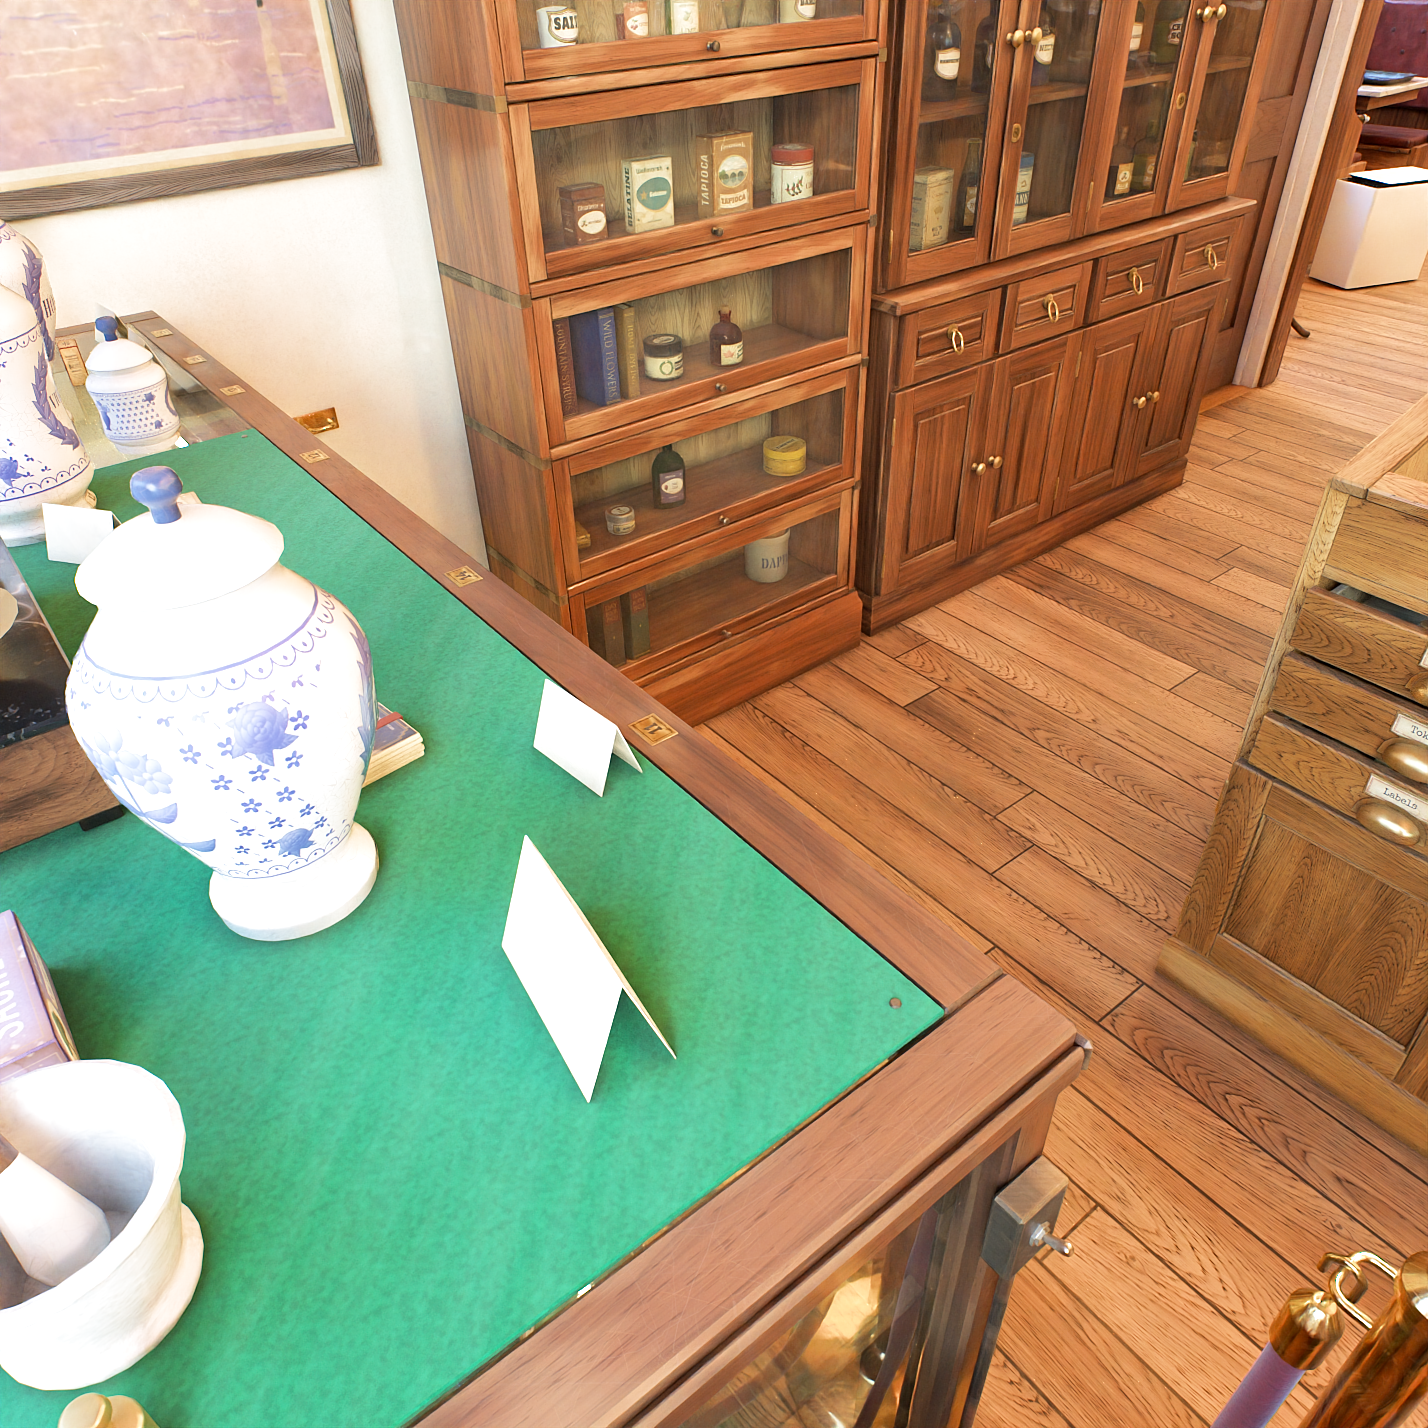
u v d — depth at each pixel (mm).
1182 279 2975
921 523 2755
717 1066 560
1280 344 4133
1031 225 2570
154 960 627
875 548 2721
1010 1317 1478
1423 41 5790
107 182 1620
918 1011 584
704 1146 524
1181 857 2172
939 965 615
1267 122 3579
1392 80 5373
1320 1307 748
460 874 677
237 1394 441
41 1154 470
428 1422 435
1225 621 2868
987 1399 1398
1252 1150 1663
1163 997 1898
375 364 2023
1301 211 3821
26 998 543
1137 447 3238
